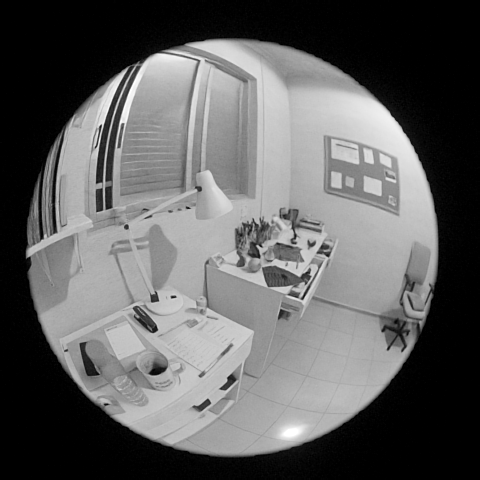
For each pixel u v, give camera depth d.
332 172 1.481
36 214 0.150
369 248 1.446
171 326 0.566
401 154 0.842
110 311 0.582
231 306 0.987
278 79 1.166
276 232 1.414
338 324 1.520
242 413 0.757
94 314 0.512
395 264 1.254
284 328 1.562
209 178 0.576
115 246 0.573
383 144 0.980
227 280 0.951
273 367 1.150
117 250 0.583
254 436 0.539
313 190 1.673
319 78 1.030
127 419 0.172
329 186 1.548
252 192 1.288
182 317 0.616
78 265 0.444
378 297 1.443
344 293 1.718
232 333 0.560
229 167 1.172
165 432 0.325
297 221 1.870
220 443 0.473
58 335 0.318
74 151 0.308
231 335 0.551
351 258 1.599
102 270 0.538
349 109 1.057
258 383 1.013
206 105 0.801
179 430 0.510
